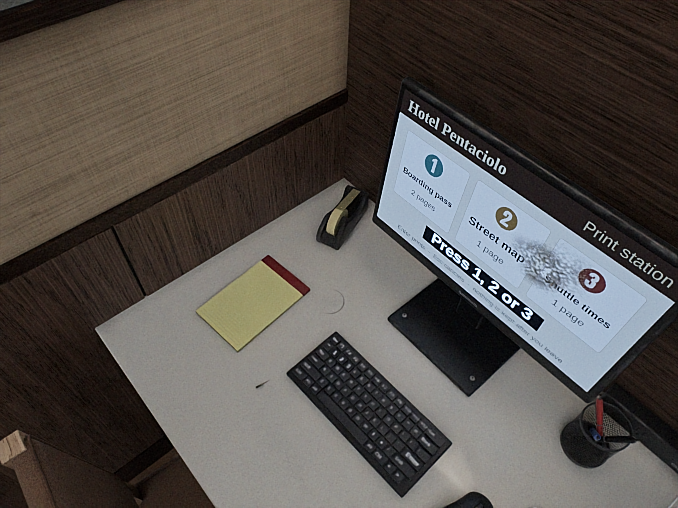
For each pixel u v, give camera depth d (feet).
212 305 3.584
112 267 3.251
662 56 2.037
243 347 3.423
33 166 2.521
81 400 3.877
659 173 2.289
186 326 3.512
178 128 2.955
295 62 3.238
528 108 2.632
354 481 2.951
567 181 2.369
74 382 3.695
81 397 3.855
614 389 3.135
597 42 2.200
